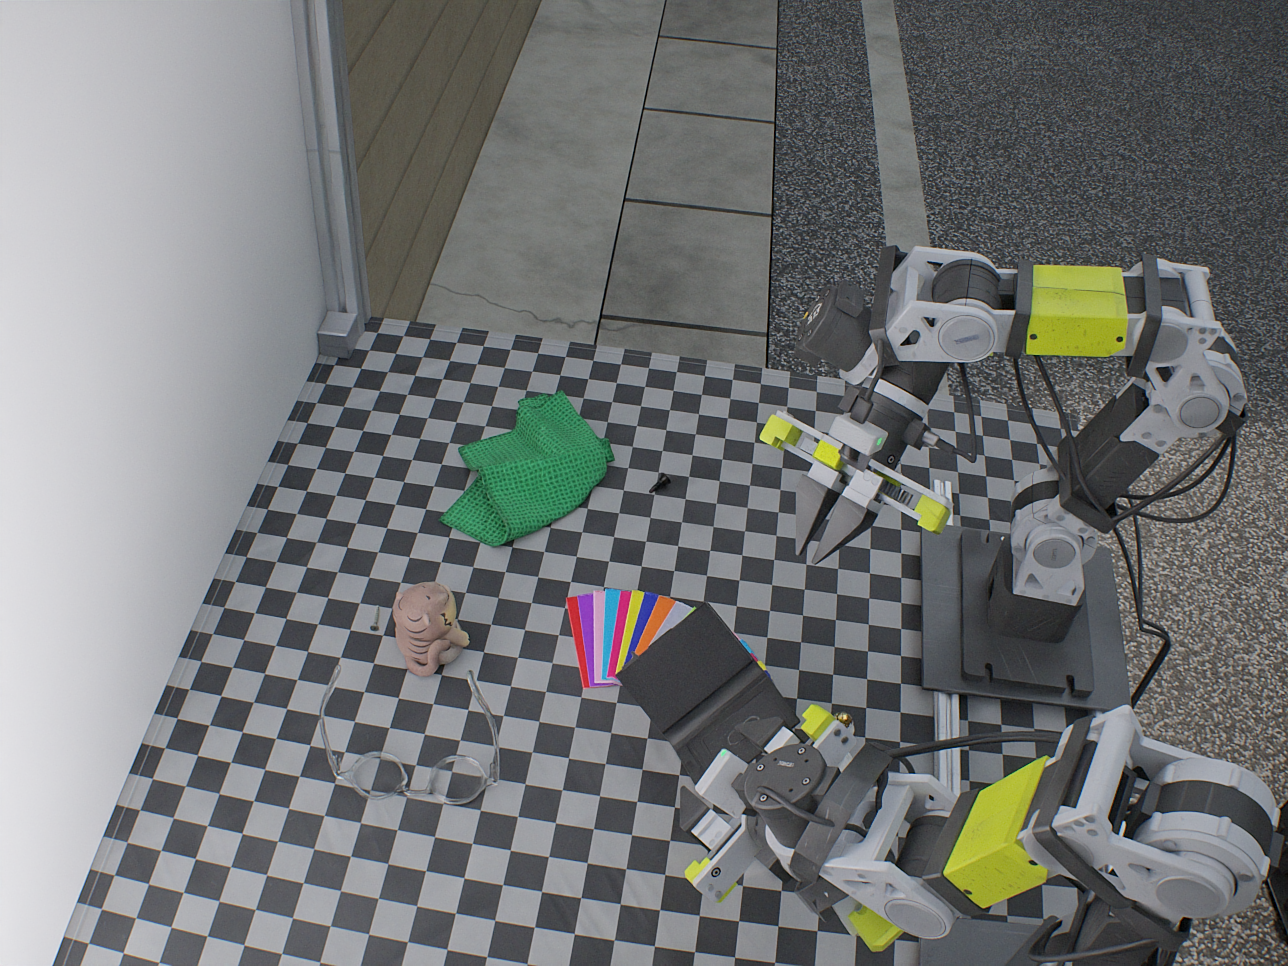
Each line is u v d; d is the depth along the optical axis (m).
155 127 0.899
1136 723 0.658
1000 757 1.082
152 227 0.927
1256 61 4.282
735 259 3.077
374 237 2.373
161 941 0.908
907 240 3.191
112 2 0.792
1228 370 0.886
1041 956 0.712
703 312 2.921
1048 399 2.792
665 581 1.202
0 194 0.703
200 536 1.121
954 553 1.214
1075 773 0.660
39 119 0.731
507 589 1.183
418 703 1.087
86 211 0.818
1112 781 0.628
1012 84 3.887
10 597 0.786
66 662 0.879
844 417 0.930
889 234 3.204
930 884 0.735
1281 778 2.104
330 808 1.007
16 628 0.798
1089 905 0.764
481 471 1.233
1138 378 0.972
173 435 1.030
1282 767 2.121
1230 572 2.455
